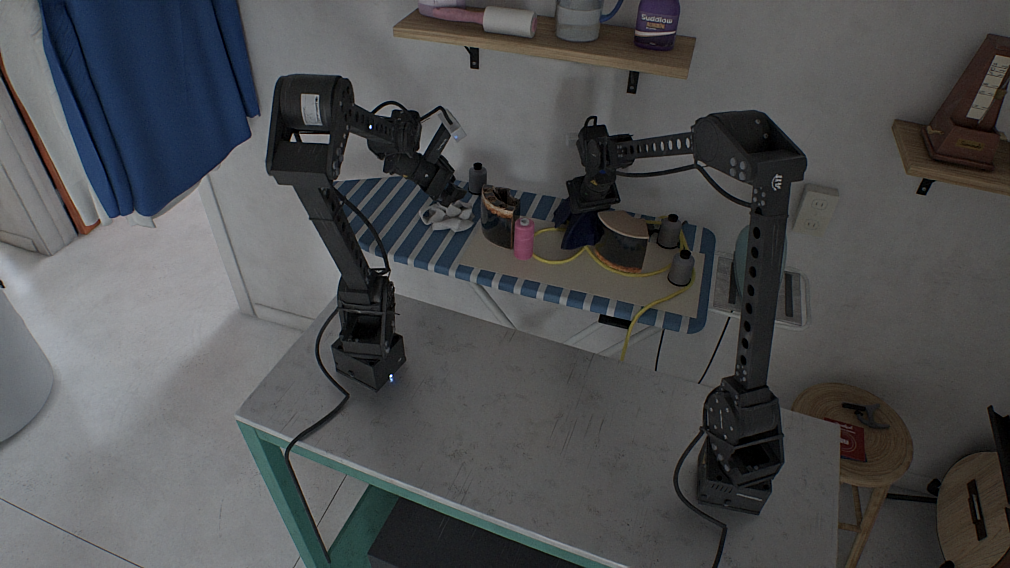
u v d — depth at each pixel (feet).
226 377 7.358
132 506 6.070
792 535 3.016
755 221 2.582
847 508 6.217
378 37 5.055
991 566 4.781
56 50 3.805
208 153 5.356
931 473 6.187
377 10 4.905
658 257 4.642
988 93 3.530
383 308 3.461
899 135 4.030
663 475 3.270
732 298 4.356
